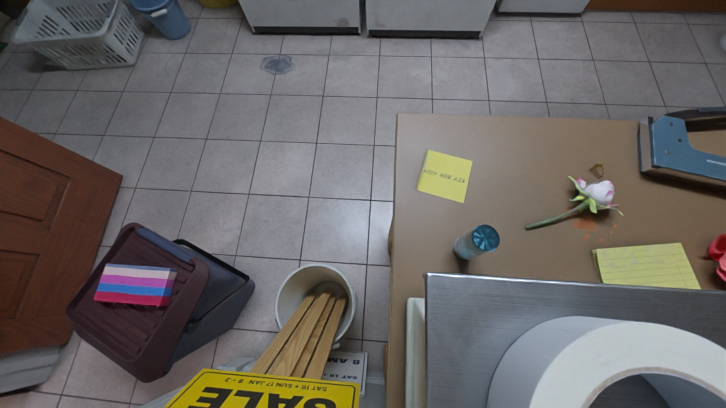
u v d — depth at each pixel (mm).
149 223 1353
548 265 385
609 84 1502
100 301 779
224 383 562
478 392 137
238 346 1149
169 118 1562
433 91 1539
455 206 420
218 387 549
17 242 1003
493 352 143
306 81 1605
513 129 460
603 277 371
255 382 570
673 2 1600
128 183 1434
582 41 1612
